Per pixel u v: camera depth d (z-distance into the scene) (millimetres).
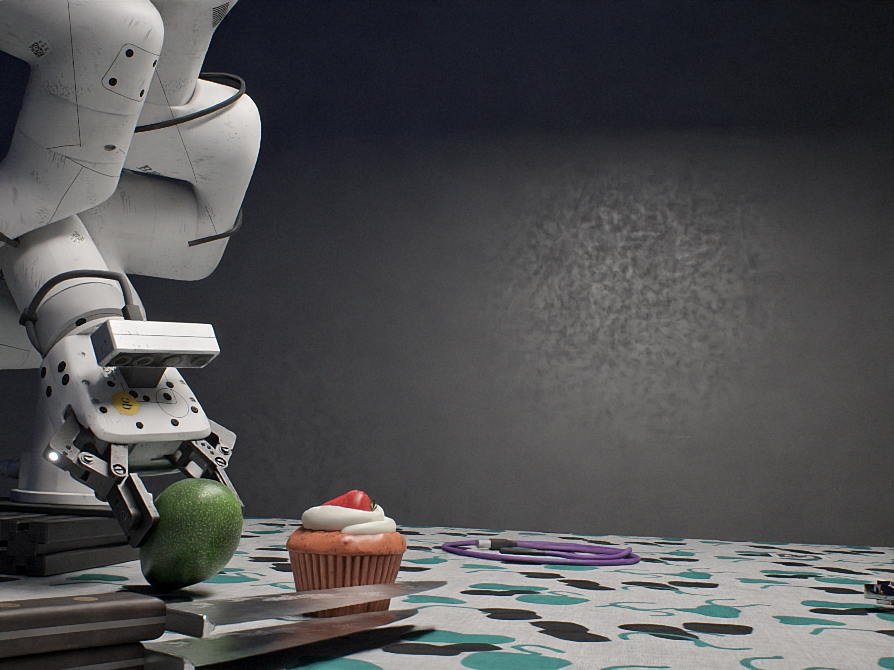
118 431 713
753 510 2487
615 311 2593
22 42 750
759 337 2534
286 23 2816
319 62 2788
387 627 611
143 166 941
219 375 2722
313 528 646
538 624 645
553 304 2617
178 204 994
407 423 2634
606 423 2562
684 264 2582
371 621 571
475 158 2693
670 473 2526
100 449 729
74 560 808
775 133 2588
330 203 2735
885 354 2486
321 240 2726
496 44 2722
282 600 507
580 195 2641
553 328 2610
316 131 2765
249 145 967
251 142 968
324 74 2782
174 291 2769
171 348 736
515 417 2597
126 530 685
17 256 802
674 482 2522
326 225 2729
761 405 2514
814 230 2546
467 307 2648
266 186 2767
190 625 430
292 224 2743
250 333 2724
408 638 576
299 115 2778
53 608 401
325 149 2755
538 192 2658
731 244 2571
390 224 2704
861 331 2501
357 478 2636
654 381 2558
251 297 2735
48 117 765
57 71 751
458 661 515
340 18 2795
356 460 2642
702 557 1192
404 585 590
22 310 796
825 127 2572
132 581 771
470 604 725
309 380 2685
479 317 2641
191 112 929
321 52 2791
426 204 2697
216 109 937
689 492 2514
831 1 2608
